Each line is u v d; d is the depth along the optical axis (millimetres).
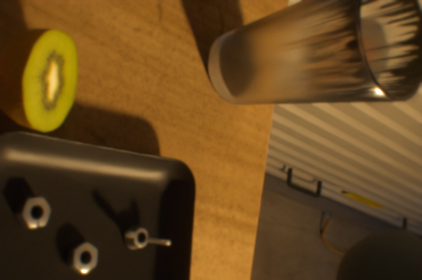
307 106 1224
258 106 538
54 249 387
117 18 438
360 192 1910
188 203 448
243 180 517
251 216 521
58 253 388
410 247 76
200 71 492
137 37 450
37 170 382
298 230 2010
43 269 380
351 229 2223
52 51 354
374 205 2036
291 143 1494
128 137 437
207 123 493
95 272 406
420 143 1345
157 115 457
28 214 366
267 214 1909
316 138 1437
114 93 431
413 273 73
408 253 75
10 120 376
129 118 439
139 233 429
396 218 2193
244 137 522
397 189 1807
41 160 383
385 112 1219
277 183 1876
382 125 1262
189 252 441
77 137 408
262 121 540
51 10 402
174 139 467
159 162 433
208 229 484
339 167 1640
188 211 447
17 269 369
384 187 1775
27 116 345
